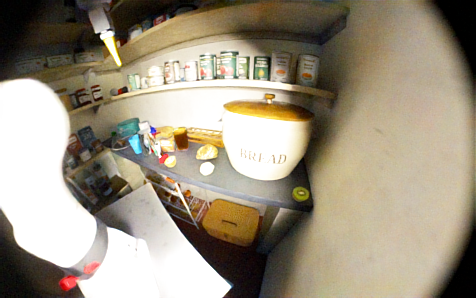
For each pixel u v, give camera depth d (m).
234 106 0.385
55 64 0.211
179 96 0.755
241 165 0.461
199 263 0.213
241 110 0.355
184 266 0.203
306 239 0.337
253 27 0.388
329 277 0.155
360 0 0.101
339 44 0.246
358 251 0.122
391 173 0.106
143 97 0.848
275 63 0.354
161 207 0.331
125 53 0.456
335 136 0.308
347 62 0.224
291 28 0.348
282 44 0.444
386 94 0.116
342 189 0.232
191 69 0.537
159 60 0.641
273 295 0.375
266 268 0.721
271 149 0.366
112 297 0.079
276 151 0.368
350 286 0.098
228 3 0.232
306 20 0.261
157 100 0.824
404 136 0.087
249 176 0.482
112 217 0.265
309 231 0.338
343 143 0.261
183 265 0.205
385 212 0.100
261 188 0.442
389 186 0.105
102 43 0.497
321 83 0.432
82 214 0.108
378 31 0.095
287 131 0.333
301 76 0.341
